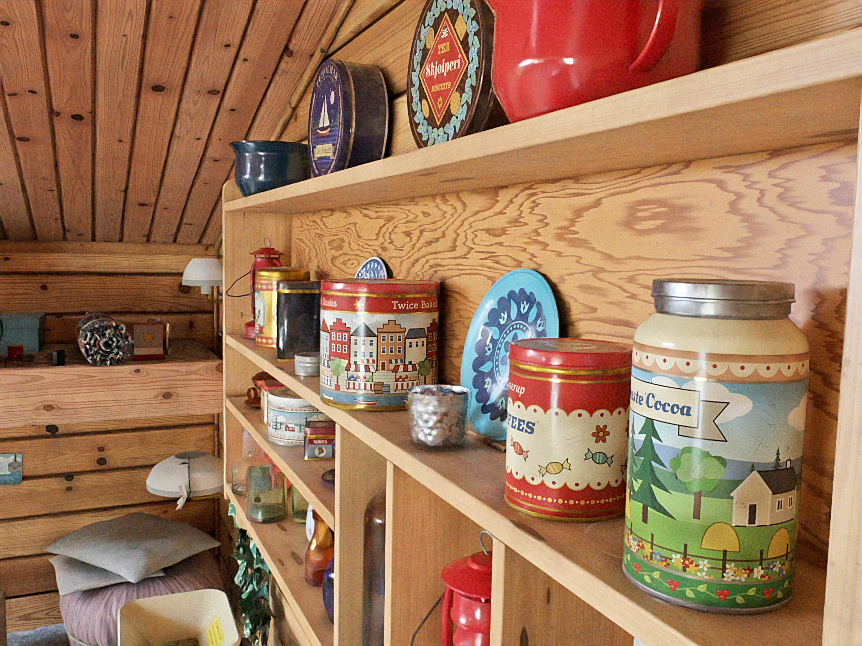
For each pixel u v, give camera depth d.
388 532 0.799
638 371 0.459
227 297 1.711
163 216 2.419
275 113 1.785
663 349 0.437
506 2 0.534
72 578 2.258
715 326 0.425
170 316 2.744
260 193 1.348
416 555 0.806
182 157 1.981
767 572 0.429
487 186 0.878
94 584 2.241
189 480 2.325
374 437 0.833
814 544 0.500
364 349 0.931
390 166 0.773
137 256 2.681
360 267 1.283
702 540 0.428
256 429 1.433
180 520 2.828
